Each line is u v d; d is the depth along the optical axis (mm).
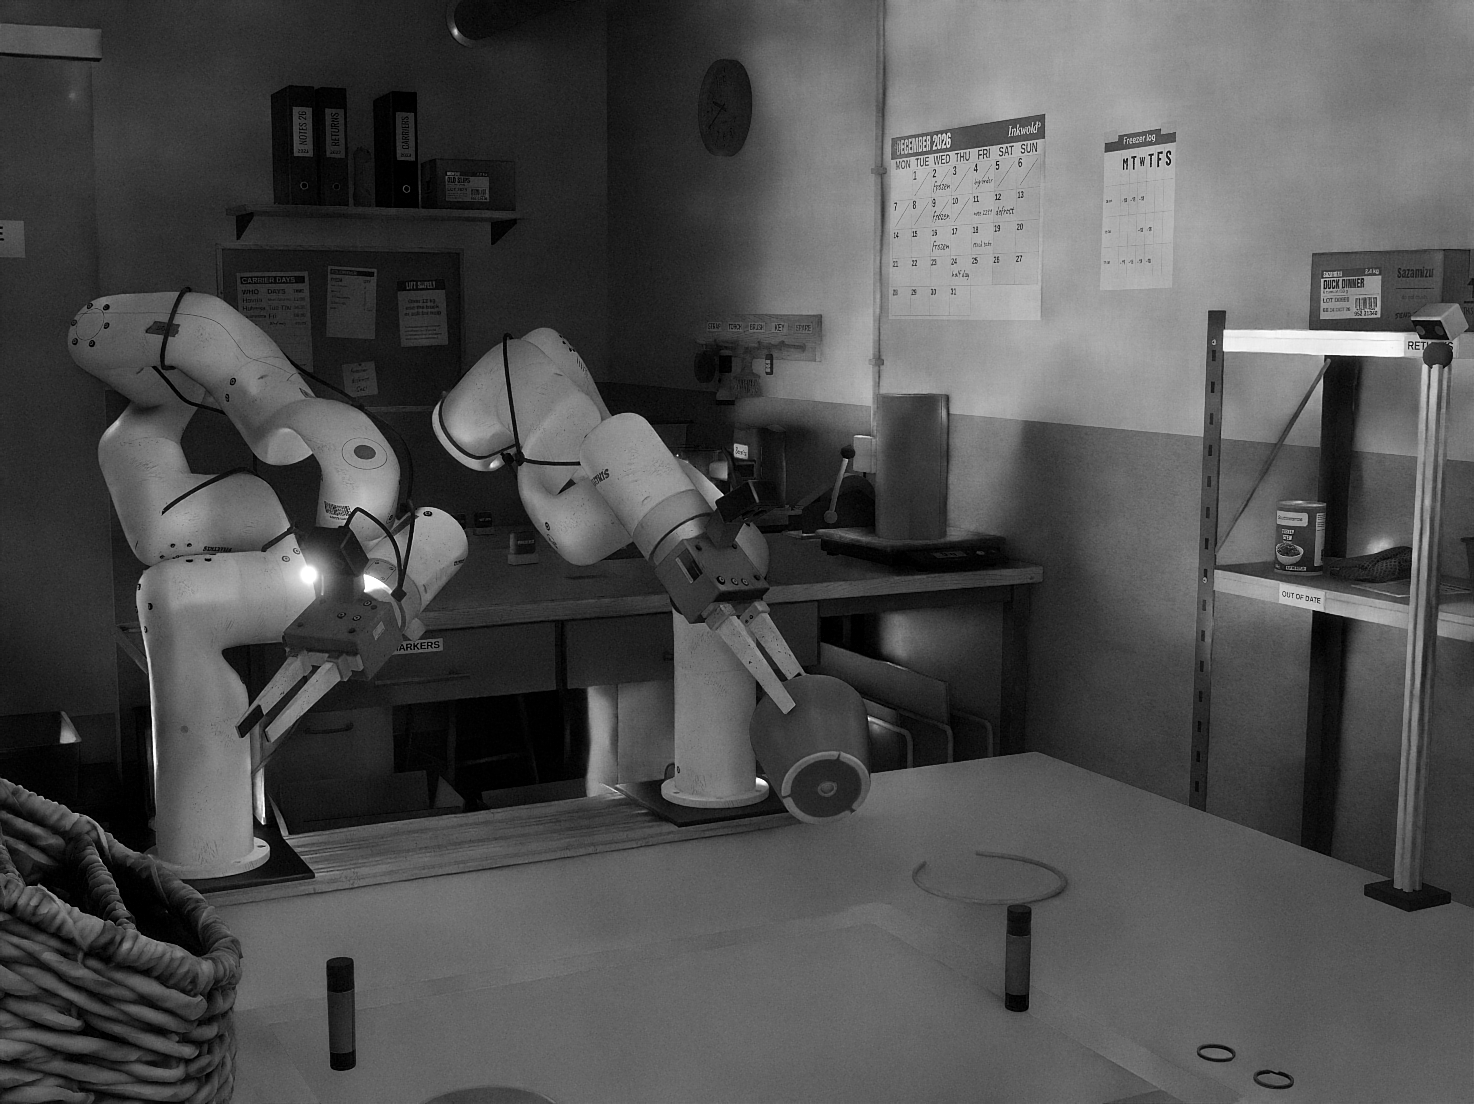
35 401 4992
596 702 4918
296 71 5255
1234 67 3183
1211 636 2929
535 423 1783
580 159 5684
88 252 5006
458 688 3216
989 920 1742
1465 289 2552
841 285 4458
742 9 4840
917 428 3711
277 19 5212
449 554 1726
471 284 5574
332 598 1657
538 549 3998
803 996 1547
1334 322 2694
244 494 1860
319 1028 1473
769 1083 1371
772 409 4822
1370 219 2925
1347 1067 1401
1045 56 3668
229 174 5206
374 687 3145
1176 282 3355
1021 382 3810
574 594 3362
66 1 4950
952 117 3981
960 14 3929
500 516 5711
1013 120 3774
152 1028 1204
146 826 5000
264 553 1824
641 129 5475
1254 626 3223
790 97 4632
